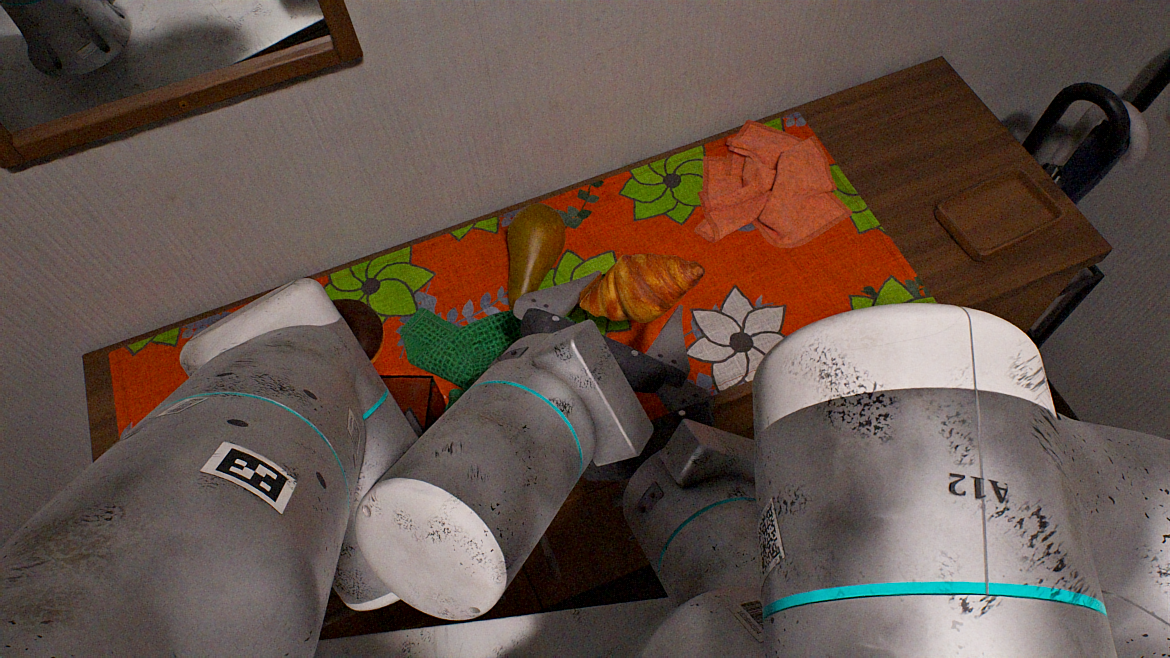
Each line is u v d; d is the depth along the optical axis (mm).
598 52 947
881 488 240
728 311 996
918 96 1148
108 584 230
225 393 359
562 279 1031
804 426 265
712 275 1022
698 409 715
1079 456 263
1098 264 1529
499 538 461
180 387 396
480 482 470
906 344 258
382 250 1070
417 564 474
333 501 340
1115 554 266
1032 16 1209
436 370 950
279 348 447
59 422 1127
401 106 903
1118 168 1410
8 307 926
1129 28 1296
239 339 467
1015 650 213
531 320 677
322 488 332
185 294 1016
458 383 942
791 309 992
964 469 236
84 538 240
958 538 227
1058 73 1368
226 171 885
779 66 1087
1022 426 247
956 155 1094
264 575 264
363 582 535
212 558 254
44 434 1137
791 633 245
